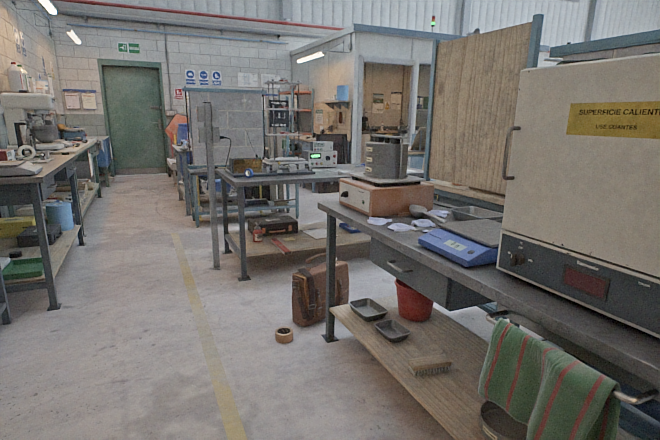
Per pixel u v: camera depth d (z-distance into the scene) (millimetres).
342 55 6897
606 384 785
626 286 869
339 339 2326
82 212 4319
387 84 10109
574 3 12136
